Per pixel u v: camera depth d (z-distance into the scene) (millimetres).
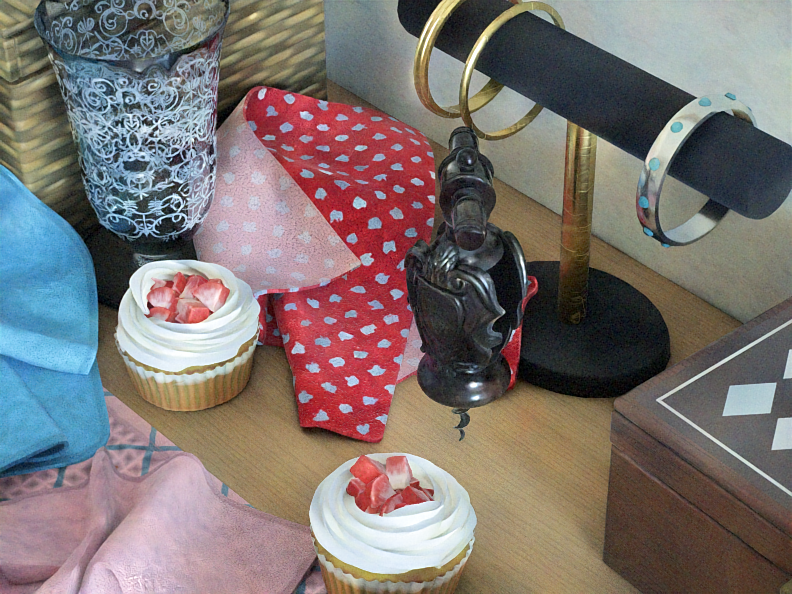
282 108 1018
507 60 832
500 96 996
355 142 1002
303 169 956
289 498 825
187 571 768
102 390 875
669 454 723
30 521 798
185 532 785
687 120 767
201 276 875
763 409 732
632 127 789
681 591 753
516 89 839
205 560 782
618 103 793
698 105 772
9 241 964
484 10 845
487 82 1000
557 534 806
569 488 828
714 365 753
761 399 736
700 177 769
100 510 771
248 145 951
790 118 846
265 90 1009
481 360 798
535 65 822
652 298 933
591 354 881
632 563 773
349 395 870
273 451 849
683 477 721
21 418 838
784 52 832
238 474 837
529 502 822
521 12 839
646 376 875
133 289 865
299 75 1037
